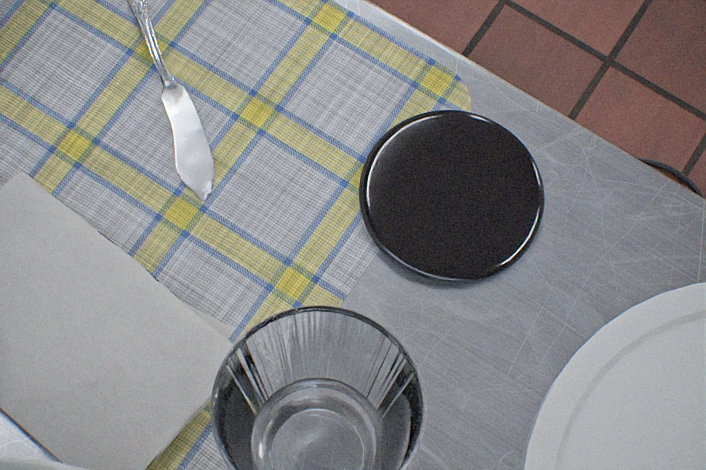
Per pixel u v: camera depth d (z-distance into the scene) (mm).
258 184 839
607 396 791
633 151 1845
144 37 863
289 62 866
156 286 799
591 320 816
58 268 797
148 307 791
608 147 853
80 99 855
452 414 796
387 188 829
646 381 794
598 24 1906
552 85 1874
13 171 838
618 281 825
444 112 848
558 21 1906
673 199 843
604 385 793
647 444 782
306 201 836
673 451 781
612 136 1851
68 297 793
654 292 823
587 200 841
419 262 816
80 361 783
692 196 844
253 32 872
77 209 831
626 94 1872
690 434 785
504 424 795
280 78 862
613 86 1876
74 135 847
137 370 781
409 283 821
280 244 826
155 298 794
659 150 1846
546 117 859
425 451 789
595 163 849
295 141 848
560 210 839
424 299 818
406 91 861
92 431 775
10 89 856
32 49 865
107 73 861
